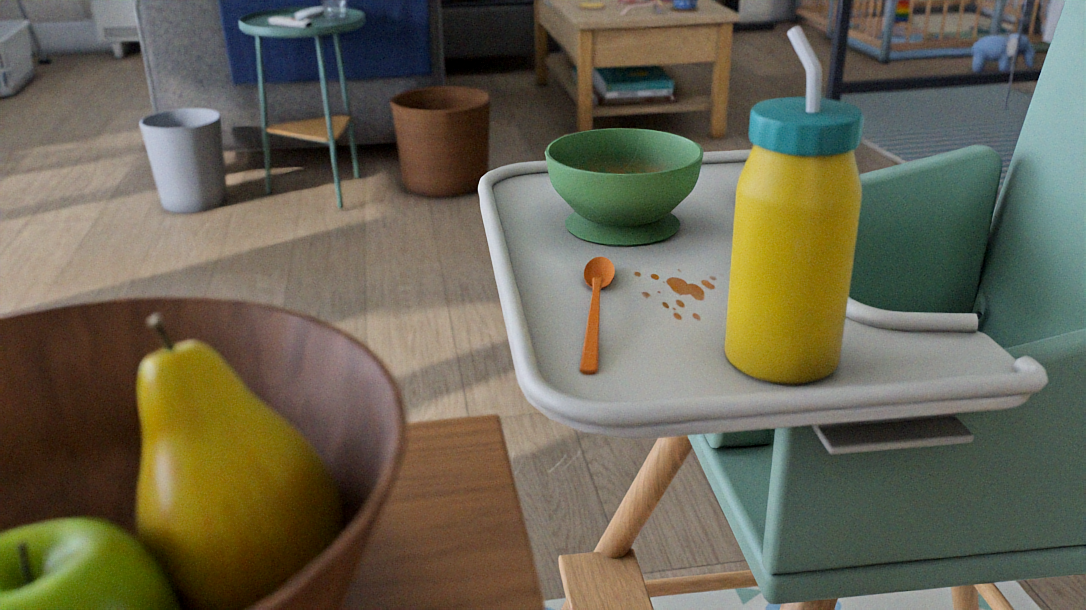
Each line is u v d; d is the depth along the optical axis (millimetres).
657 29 3352
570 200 763
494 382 2026
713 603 1443
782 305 553
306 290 2440
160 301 427
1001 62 4315
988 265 963
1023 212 916
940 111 3799
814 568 674
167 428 327
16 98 4207
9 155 3479
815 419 554
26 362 416
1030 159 910
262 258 2625
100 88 4352
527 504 1662
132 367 427
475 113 2942
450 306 2347
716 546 1560
